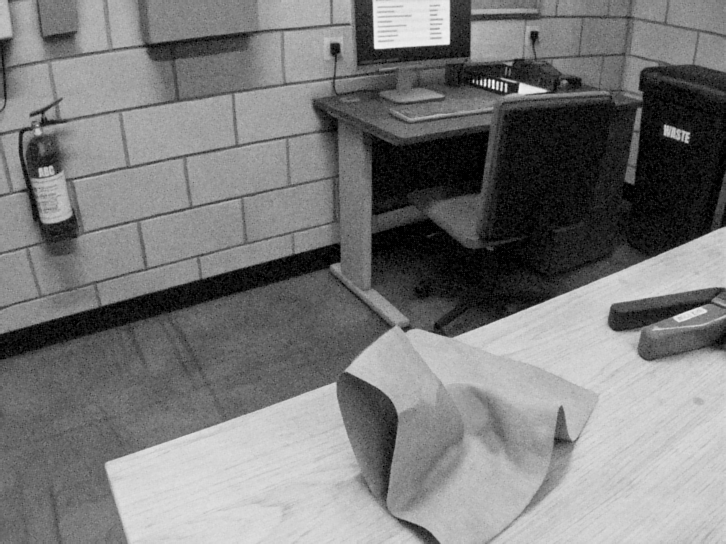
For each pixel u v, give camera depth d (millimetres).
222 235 2281
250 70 2055
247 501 428
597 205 2425
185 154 2067
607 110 1668
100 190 1964
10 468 1561
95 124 1863
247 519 414
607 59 2949
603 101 1652
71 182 1906
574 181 1769
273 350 2078
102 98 1838
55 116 1784
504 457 449
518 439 437
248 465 460
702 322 567
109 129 1894
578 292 683
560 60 2781
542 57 2716
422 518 398
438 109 1981
